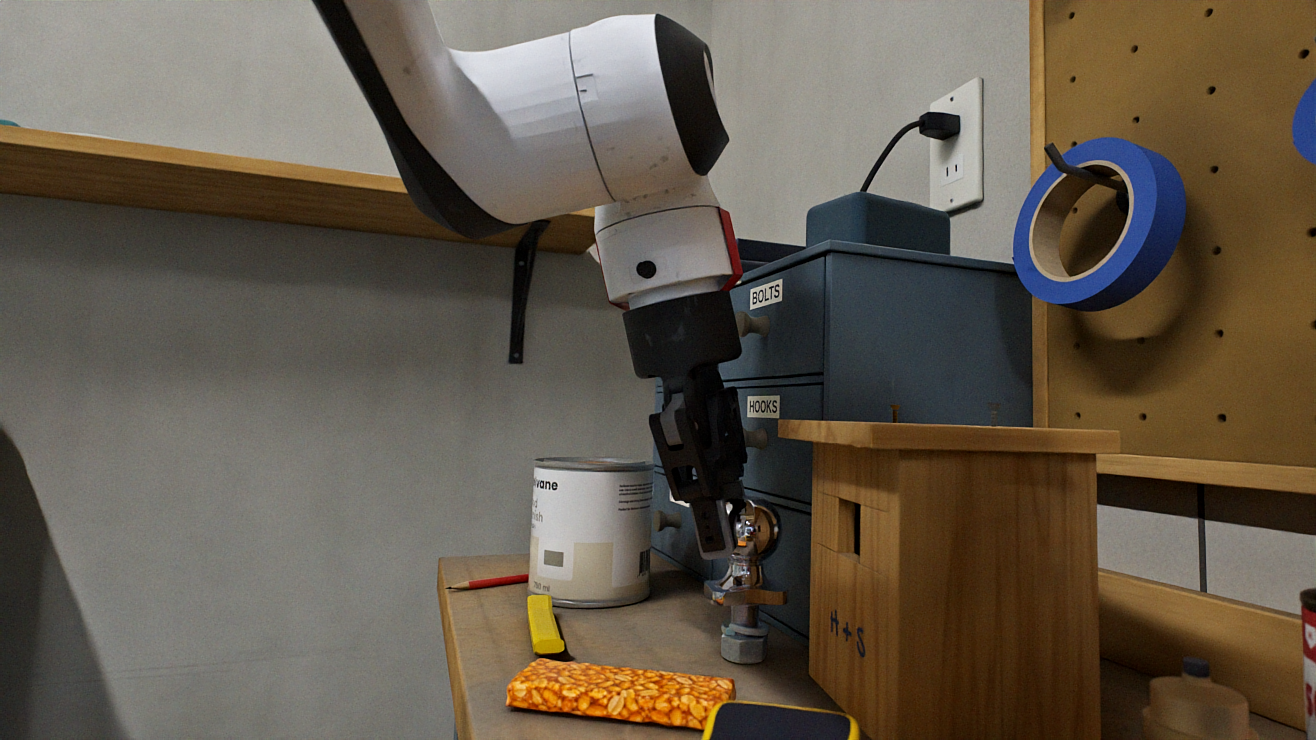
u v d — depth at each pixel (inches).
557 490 24.57
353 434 44.40
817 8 39.86
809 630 18.62
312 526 43.26
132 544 40.11
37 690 38.22
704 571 27.92
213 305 42.28
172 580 40.64
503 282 48.23
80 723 38.75
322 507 43.52
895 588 14.18
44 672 38.37
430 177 15.15
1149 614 19.35
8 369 38.75
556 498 24.56
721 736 12.13
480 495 46.75
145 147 32.98
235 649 41.45
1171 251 17.66
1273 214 16.92
